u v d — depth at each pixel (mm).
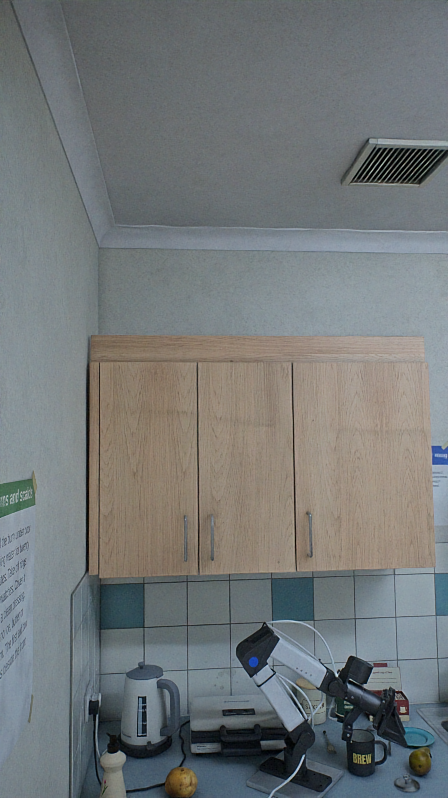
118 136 1542
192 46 1198
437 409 2289
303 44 1196
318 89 1348
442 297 2322
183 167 1718
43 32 1124
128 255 2218
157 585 2137
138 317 2206
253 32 1159
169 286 2224
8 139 969
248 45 1197
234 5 1088
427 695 2201
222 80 1310
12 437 978
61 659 1411
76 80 1294
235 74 1289
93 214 1963
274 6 1092
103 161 1676
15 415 998
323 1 1081
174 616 2135
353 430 1915
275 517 1872
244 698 1985
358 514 1897
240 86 1333
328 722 2053
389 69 1280
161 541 1834
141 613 2126
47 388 1262
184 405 1869
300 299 2268
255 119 1469
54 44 1169
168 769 1771
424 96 1382
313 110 1432
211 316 2232
